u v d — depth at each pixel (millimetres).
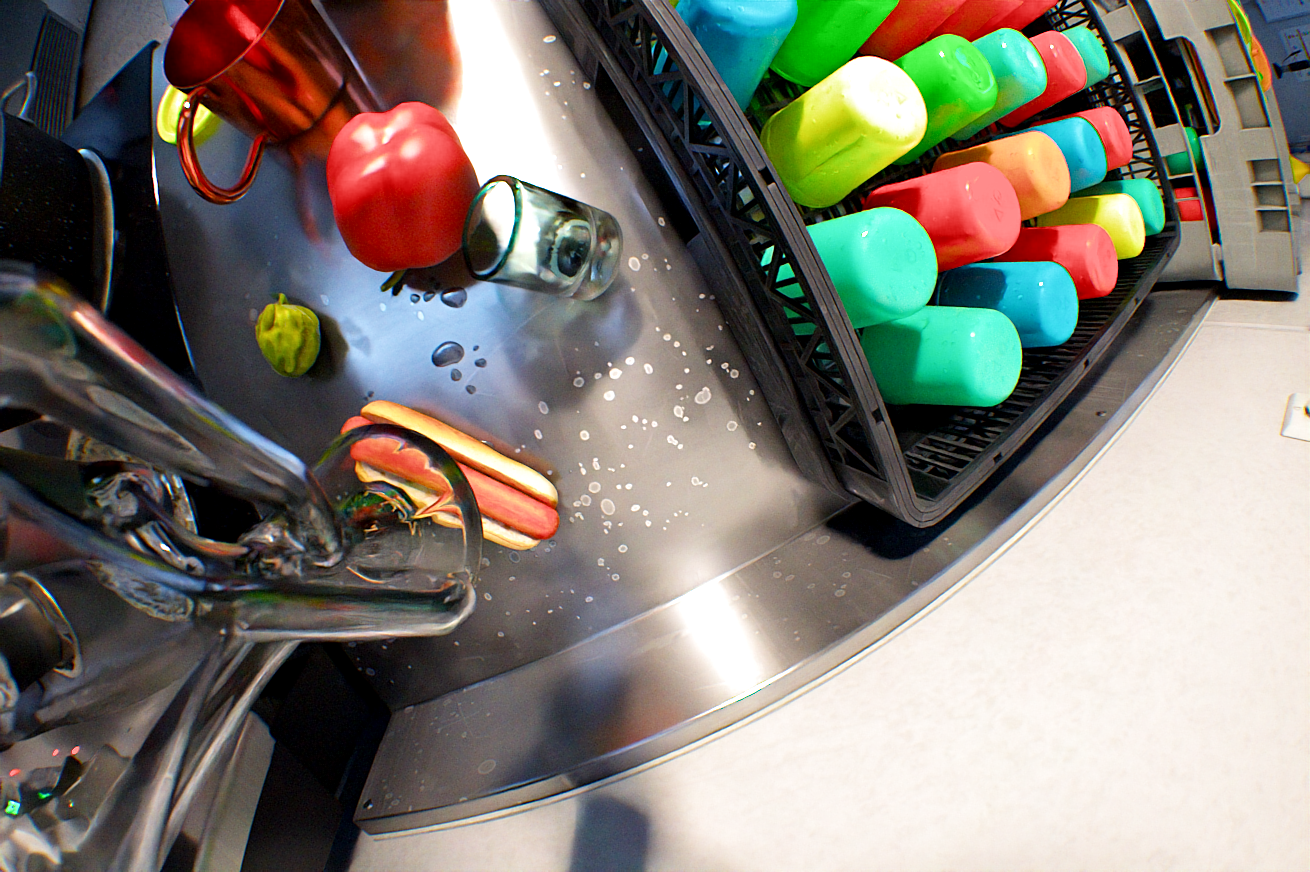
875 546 263
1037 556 205
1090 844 66
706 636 252
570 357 263
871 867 106
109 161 164
